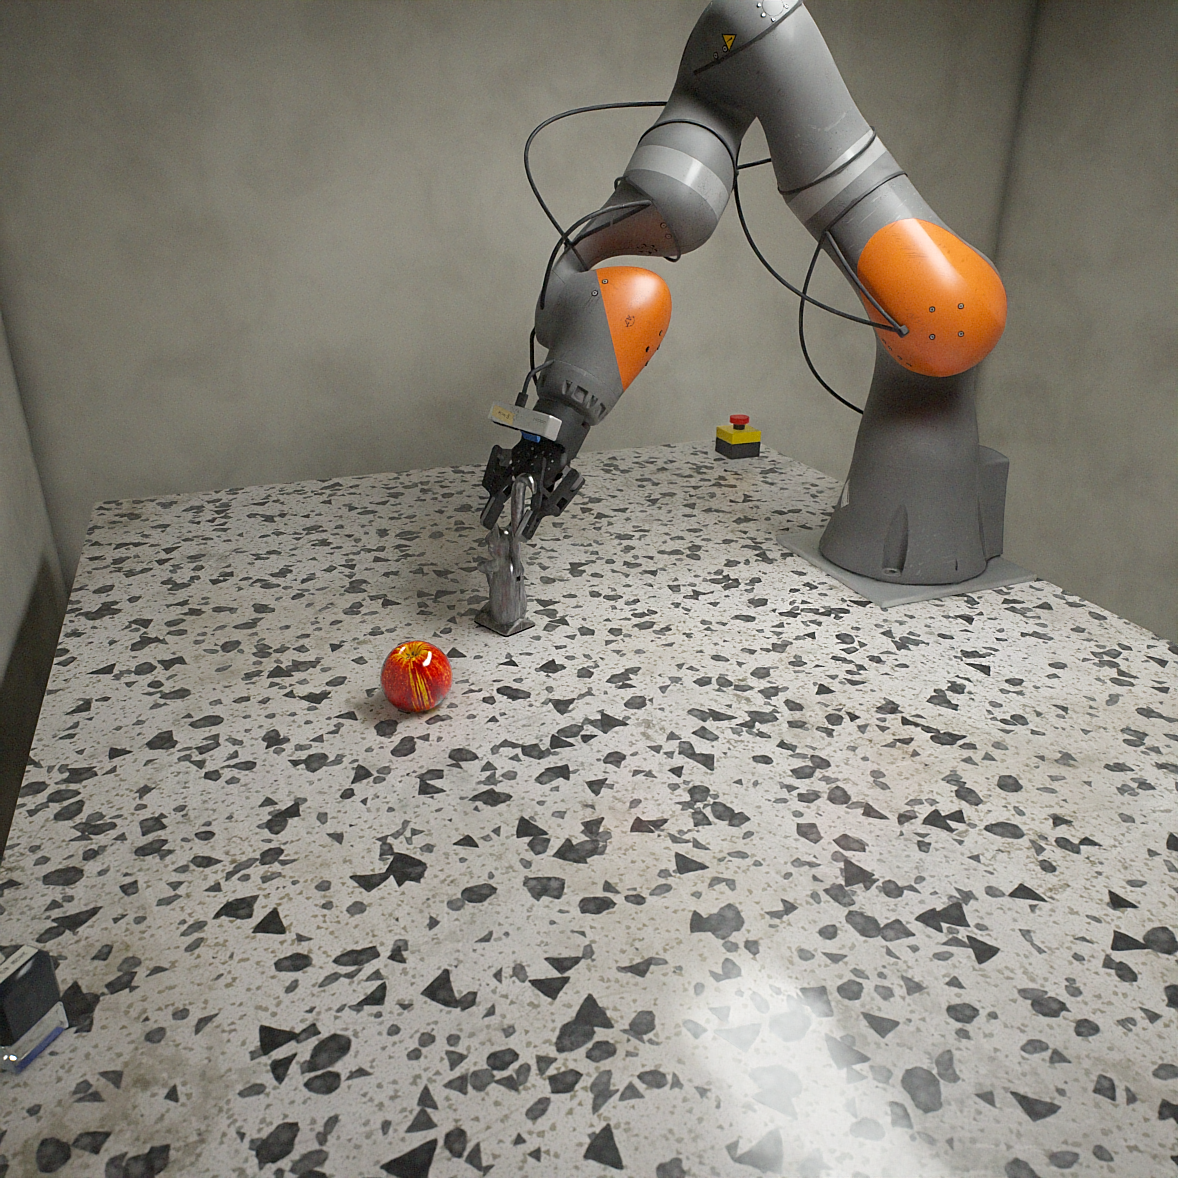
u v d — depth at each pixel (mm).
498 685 1090
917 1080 621
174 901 768
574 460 1926
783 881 794
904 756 964
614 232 1196
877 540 1344
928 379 1339
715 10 1152
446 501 1686
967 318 1177
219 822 860
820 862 816
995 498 1404
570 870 805
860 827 860
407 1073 624
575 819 867
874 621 1251
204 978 695
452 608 1279
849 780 925
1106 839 846
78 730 998
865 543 1356
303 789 906
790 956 718
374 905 765
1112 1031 658
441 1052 639
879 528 1342
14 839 837
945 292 1173
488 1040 648
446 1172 563
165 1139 580
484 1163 568
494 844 835
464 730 1003
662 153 1163
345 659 1145
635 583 1360
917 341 1208
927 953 722
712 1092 612
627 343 1161
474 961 712
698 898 775
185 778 921
